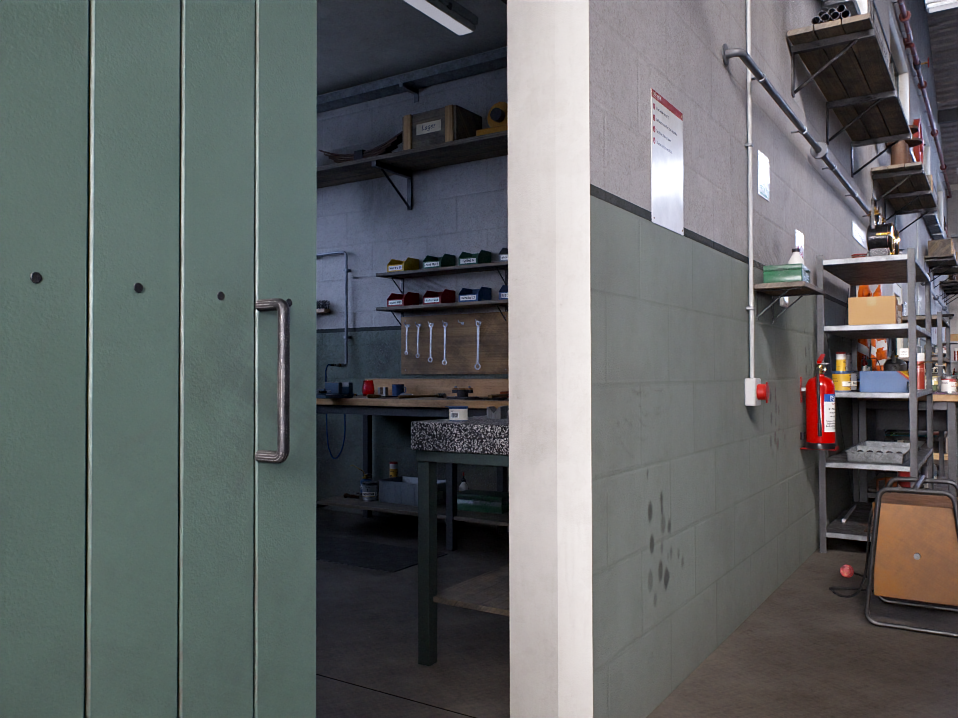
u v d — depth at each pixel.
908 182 7.327
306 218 1.143
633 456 2.341
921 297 11.654
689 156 2.812
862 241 6.441
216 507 1.004
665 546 2.556
